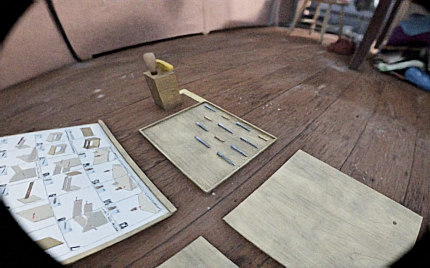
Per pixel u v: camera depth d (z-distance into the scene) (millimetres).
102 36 967
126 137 470
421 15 807
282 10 1994
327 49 1242
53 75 838
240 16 1631
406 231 244
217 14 1442
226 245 265
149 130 487
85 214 243
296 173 370
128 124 514
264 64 921
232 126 508
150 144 452
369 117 565
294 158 403
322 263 221
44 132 383
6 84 734
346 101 645
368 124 534
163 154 415
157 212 294
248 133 486
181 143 451
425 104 662
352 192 327
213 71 830
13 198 207
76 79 778
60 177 289
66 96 647
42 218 204
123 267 221
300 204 312
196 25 1385
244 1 1528
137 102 610
